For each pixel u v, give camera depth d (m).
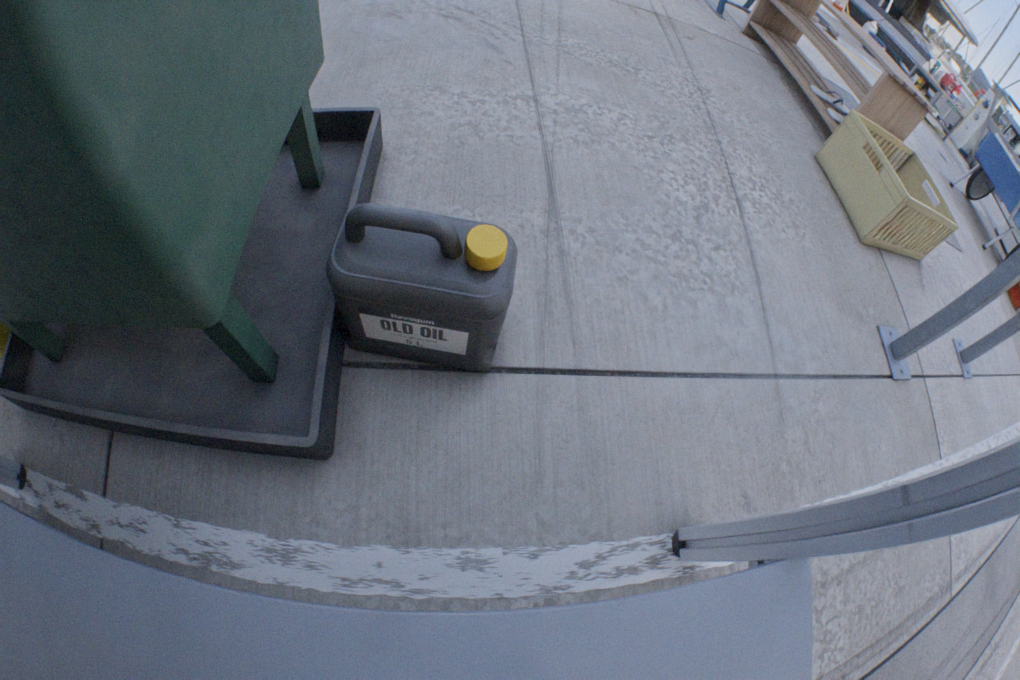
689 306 0.747
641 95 1.022
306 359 0.573
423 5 1.070
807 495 0.637
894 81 0.829
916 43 2.913
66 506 0.388
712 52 1.305
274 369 0.546
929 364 0.878
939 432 0.783
